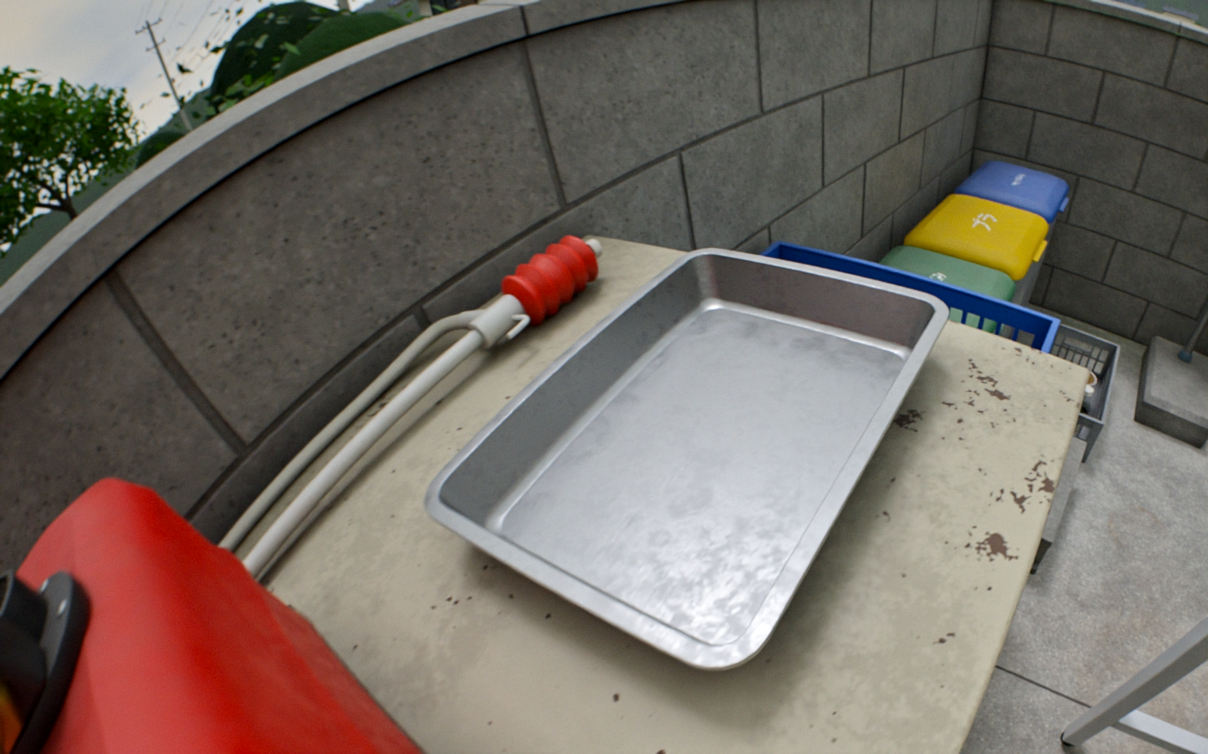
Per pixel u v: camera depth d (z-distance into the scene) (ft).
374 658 0.834
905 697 0.820
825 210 3.340
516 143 1.369
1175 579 4.412
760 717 0.803
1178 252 5.335
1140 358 6.285
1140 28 3.739
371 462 1.123
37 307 0.358
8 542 0.404
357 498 1.057
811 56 2.412
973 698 0.817
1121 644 4.073
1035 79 4.693
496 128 1.280
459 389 1.266
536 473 1.070
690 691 0.825
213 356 0.841
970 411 1.187
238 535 0.963
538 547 0.967
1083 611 4.254
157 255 0.607
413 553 0.969
